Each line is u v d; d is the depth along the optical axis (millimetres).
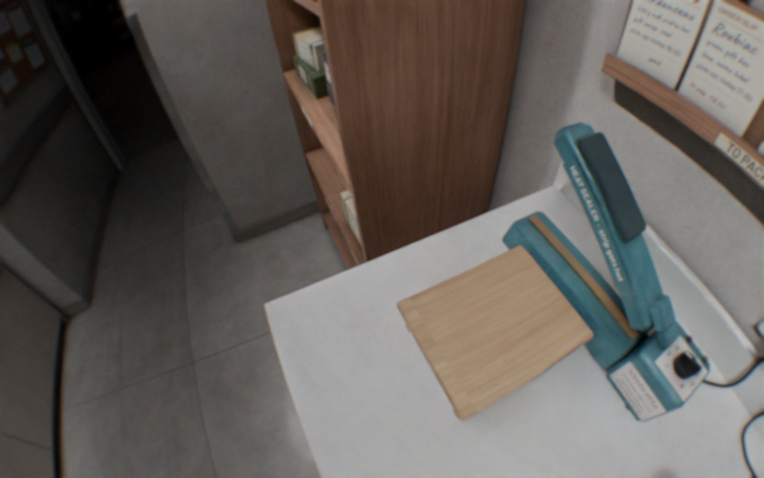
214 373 1292
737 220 292
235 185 1515
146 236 1834
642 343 315
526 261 420
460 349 353
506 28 497
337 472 324
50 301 1330
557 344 347
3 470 584
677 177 362
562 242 441
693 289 367
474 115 618
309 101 927
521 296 389
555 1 420
